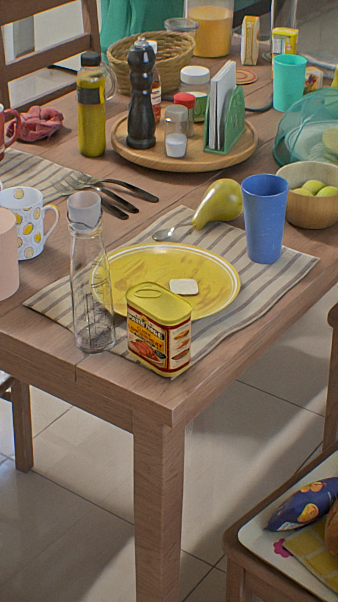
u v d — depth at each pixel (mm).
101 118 2095
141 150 2073
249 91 2460
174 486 1590
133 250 1758
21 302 1653
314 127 2220
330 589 1582
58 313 1620
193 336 1573
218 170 2081
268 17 5802
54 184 1987
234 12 5572
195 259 1748
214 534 2390
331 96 2095
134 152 2051
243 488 2524
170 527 1615
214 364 1519
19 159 2104
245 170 2083
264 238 1736
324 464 1810
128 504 2471
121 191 1993
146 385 1474
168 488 1575
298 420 2750
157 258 1753
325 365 2964
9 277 1653
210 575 2282
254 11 5746
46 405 2788
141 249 1762
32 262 1760
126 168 2081
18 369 1682
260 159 2130
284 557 1644
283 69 2310
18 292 1678
